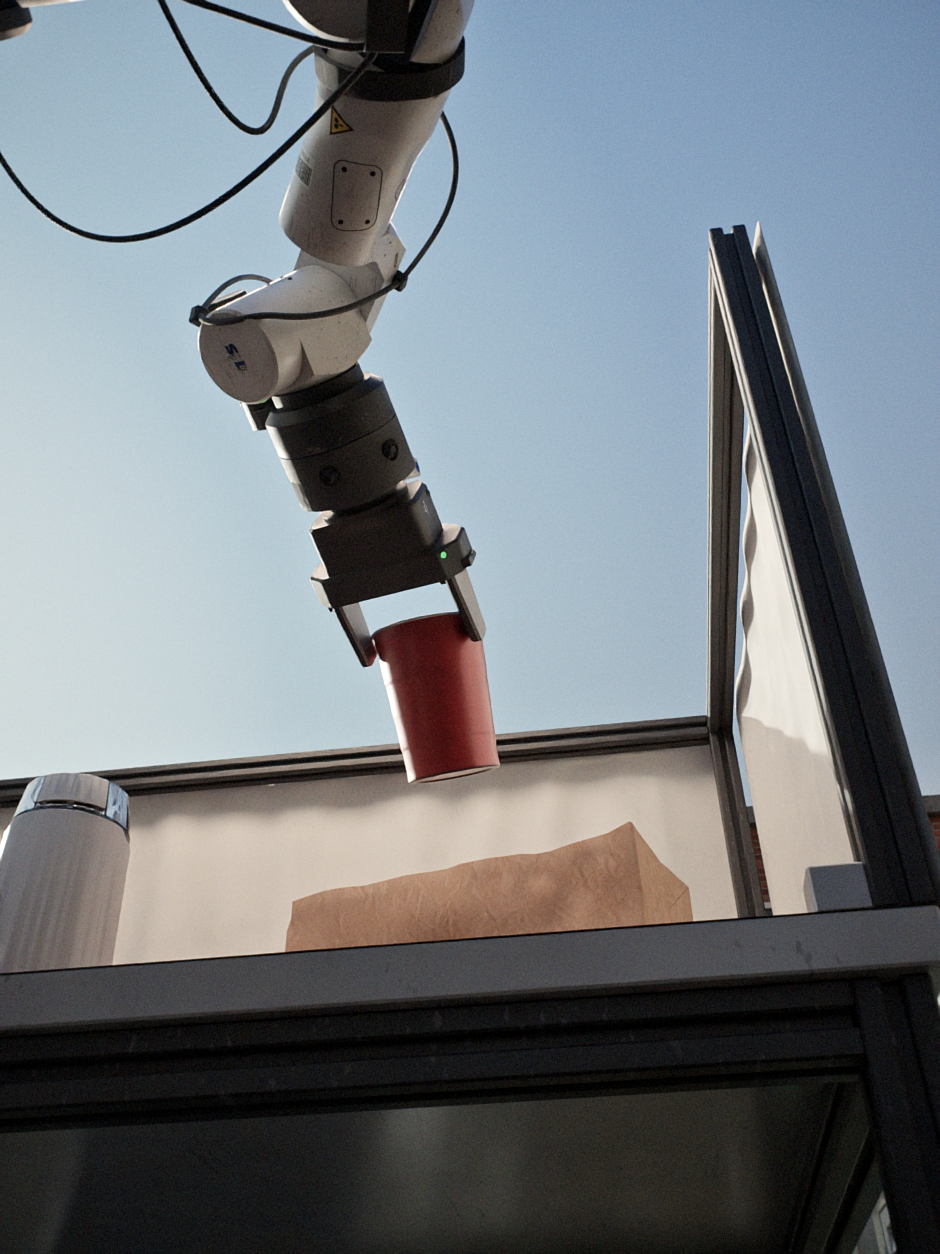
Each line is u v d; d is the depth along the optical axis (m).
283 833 1.561
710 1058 0.569
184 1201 0.906
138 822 1.609
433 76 0.648
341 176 0.691
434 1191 0.896
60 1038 0.621
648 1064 0.571
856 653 0.693
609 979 0.590
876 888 0.600
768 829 1.327
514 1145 0.803
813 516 0.765
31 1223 0.953
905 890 0.605
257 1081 0.592
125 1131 0.763
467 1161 0.832
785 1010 0.579
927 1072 0.551
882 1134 0.543
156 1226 0.968
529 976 0.597
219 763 1.599
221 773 1.588
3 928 0.732
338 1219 0.960
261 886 1.522
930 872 0.616
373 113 0.658
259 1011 0.606
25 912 0.737
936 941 0.579
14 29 0.696
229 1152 0.804
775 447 0.809
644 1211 0.958
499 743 1.564
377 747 1.579
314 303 0.782
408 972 0.607
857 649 0.694
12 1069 0.623
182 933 1.491
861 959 0.579
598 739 1.539
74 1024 0.616
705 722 1.536
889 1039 0.563
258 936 1.478
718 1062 0.567
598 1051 0.578
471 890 1.069
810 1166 0.814
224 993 0.614
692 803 1.510
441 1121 0.758
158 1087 0.597
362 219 0.714
